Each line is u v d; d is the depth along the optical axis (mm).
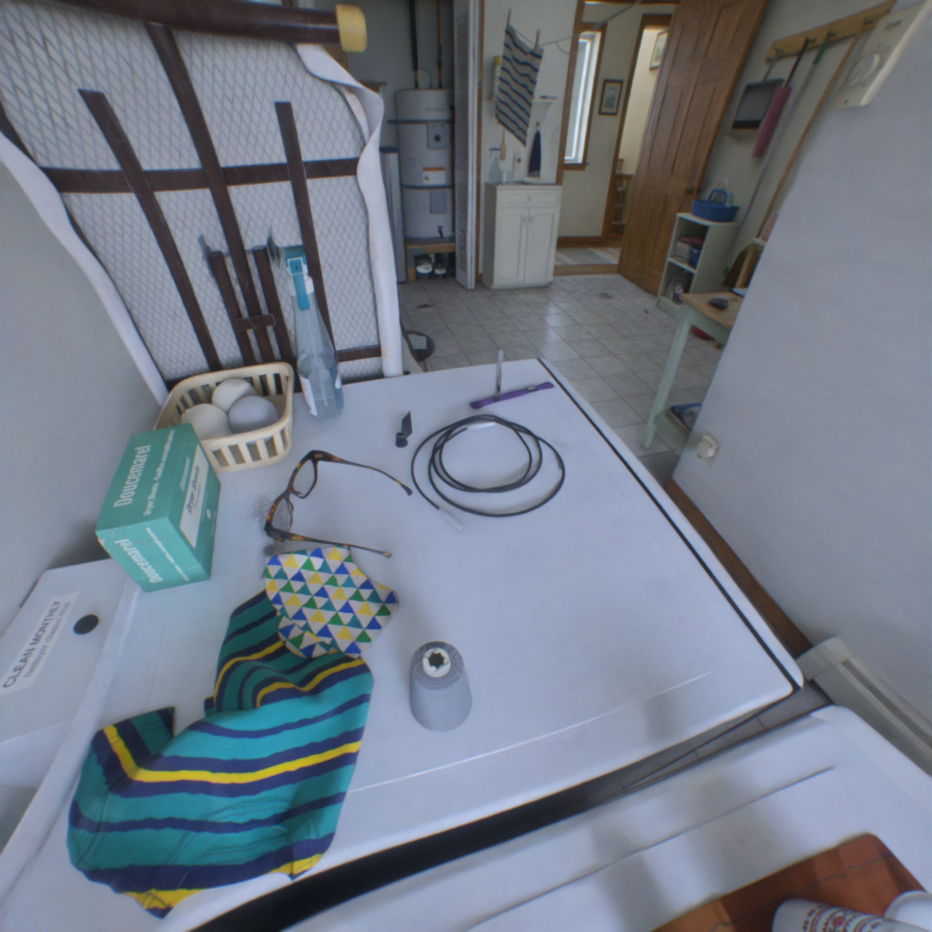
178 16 408
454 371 805
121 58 451
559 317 3360
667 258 3338
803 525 1242
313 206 602
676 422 1922
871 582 1068
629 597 452
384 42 3175
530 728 354
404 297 3668
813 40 2319
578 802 619
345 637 411
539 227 3448
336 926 256
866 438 1022
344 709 349
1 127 454
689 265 3160
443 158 3360
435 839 360
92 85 459
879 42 891
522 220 3366
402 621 434
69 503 550
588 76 4096
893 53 875
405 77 3349
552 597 455
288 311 707
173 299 633
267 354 694
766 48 2555
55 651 407
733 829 289
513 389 758
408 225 3807
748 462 1426
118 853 282
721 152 2926
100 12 403
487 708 368
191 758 291
